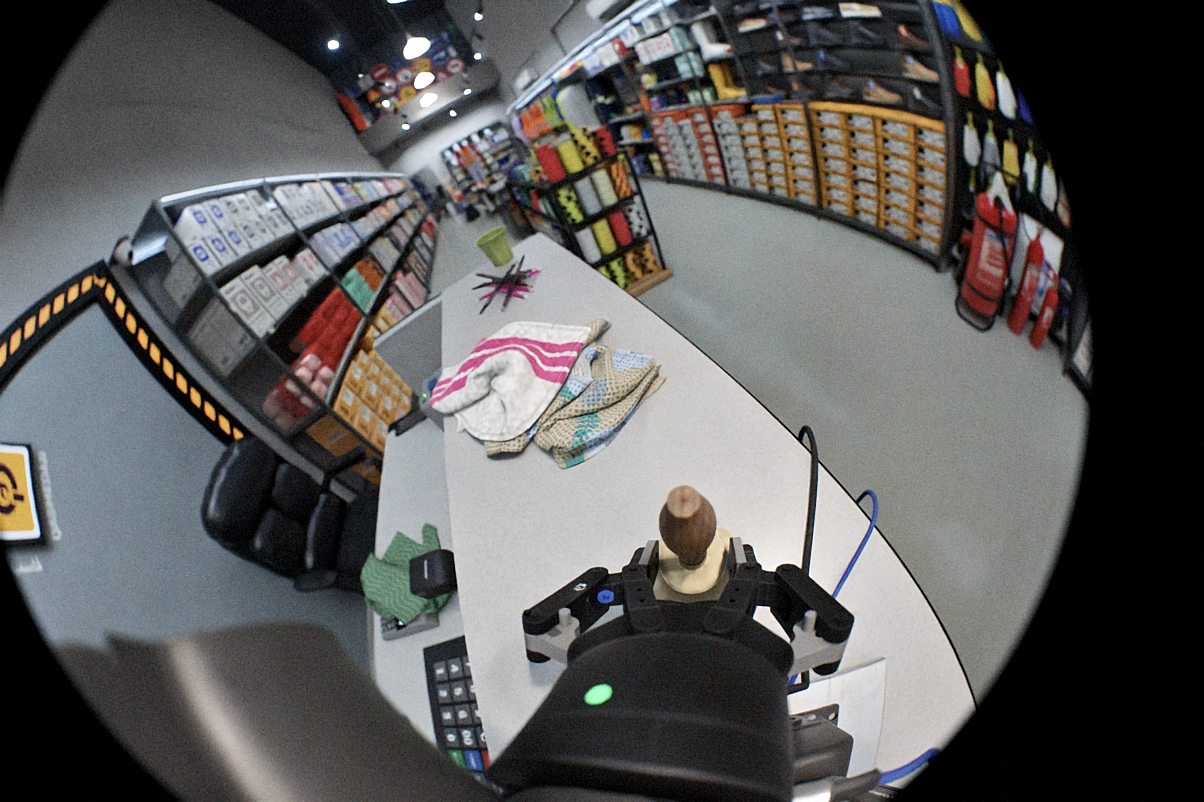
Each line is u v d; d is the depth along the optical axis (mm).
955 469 514
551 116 5473
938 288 934
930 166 691
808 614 70
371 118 8960
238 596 796
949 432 606
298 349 1793
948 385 695
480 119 9176
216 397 1231
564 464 323
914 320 980
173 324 1018
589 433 309
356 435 1670
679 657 53
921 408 762
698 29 1692
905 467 700
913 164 815
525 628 110
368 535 1125
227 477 865
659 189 3763
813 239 1792
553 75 4832
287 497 1101
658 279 2281
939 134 500
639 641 64
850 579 126
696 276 2158
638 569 144
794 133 1621
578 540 263
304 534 1087
